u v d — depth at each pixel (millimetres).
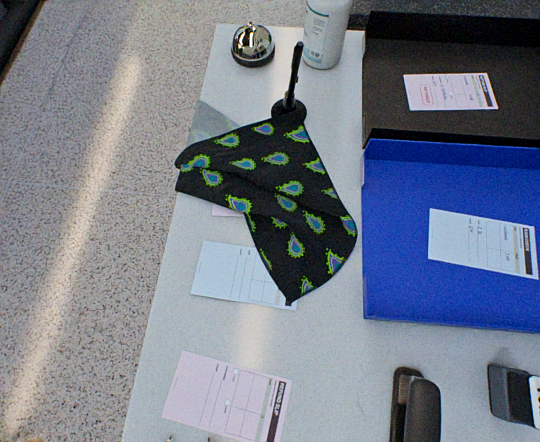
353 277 449
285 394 398
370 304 432
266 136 531
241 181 499
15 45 1885
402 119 539
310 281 446
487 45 595
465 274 443
